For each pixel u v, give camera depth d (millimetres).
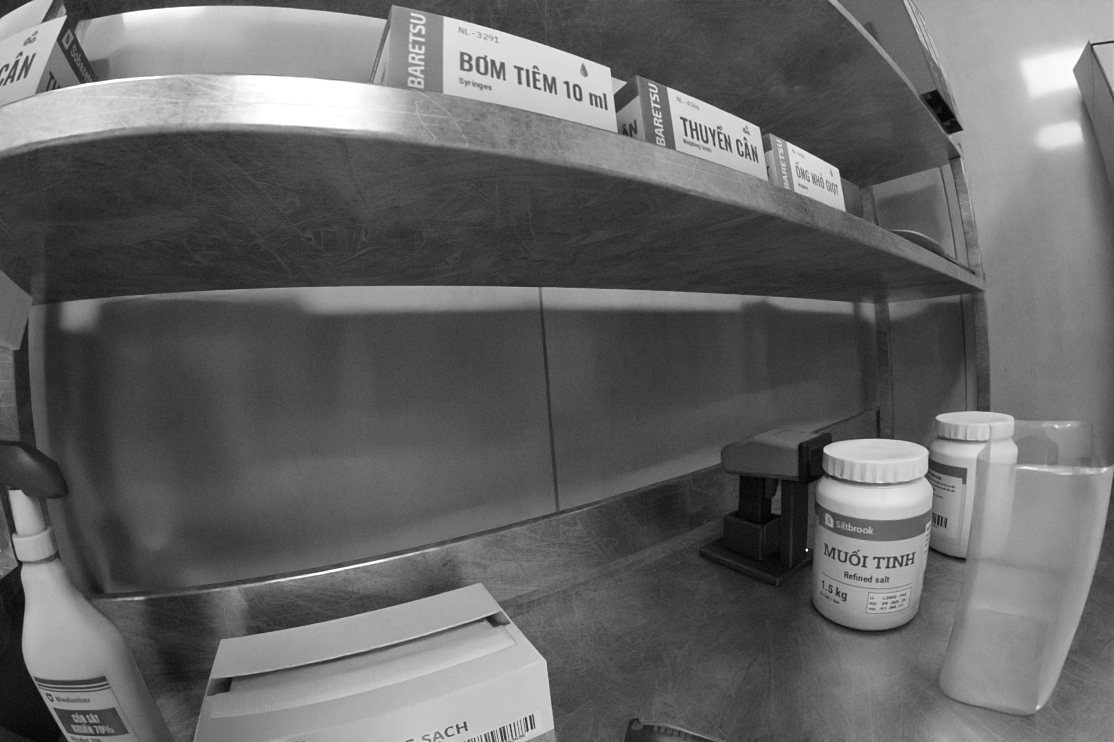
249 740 176
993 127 691
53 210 115
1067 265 603
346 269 316
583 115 215
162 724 189
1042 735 127
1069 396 622
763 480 500
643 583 494
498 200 212
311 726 199
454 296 512
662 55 497
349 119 132
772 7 392
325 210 196
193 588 304
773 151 308
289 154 137
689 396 713
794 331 891
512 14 410
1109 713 87
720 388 755
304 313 426
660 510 575
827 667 296
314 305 431
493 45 187
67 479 287
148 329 342
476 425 523
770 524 496
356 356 453
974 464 391
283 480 410
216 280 288
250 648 270
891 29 562
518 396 553
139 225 161
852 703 248
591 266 390
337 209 197
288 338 417
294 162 143
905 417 992
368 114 136
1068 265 601
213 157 125
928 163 778
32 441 219
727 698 287
